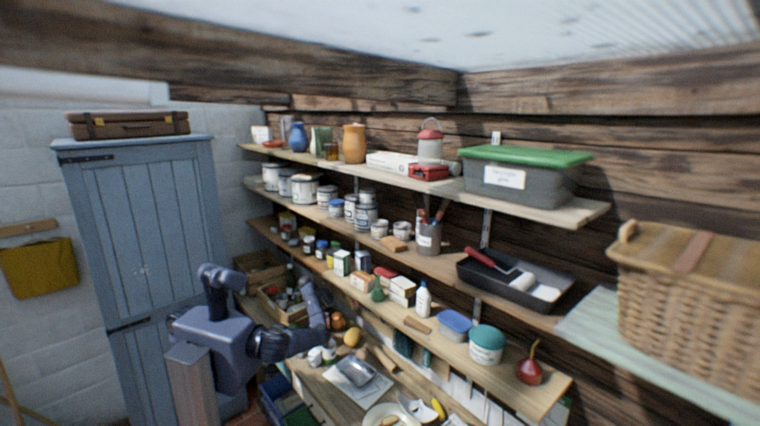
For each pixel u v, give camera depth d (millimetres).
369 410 1420
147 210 1743
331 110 1795
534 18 557
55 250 1873
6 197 1779
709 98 722
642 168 847
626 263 645
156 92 630
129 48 591
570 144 959
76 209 1557
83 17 547
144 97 623
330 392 1538
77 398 2191
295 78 795
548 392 1023
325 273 1762
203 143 1833
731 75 696
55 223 1900
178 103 2156
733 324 567
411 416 1339
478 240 1267
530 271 1086
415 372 1645
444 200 1265
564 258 1034
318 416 1595
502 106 1062
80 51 554
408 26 631
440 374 1547
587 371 1048
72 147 1489
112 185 1626
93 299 2114
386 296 1544
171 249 1861
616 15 538
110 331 1757
